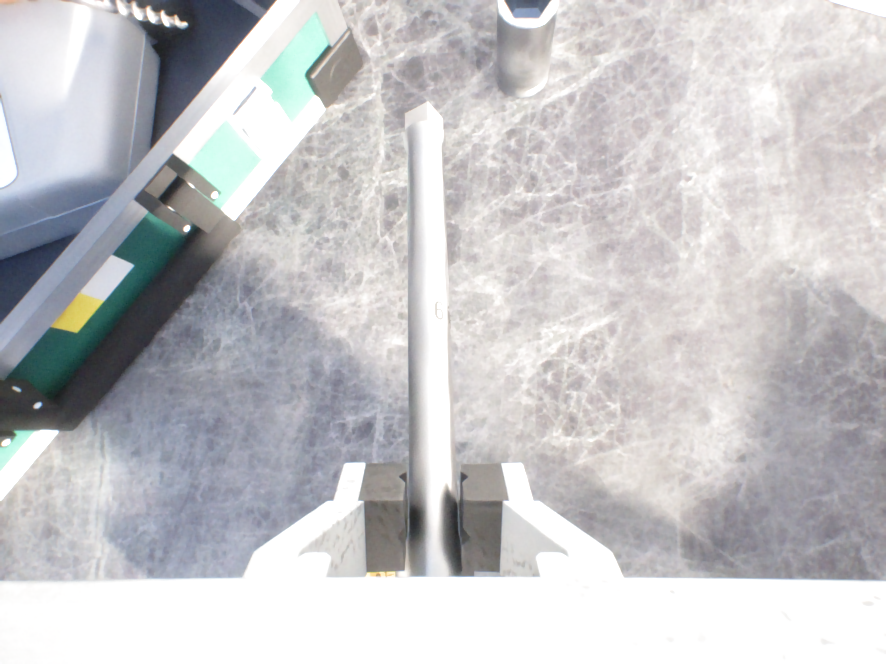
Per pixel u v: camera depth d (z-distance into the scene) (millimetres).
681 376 313
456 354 328
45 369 307
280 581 83
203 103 286
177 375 343
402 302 337
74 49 307
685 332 317
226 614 76
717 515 298
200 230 326
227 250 355
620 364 317
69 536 332
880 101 330
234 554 320
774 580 84
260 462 328
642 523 301
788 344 310
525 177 344
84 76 306
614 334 321
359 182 354
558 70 354
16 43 310
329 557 98
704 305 318
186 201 294
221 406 337
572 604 78
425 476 134
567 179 341
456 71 362
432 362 146
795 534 293
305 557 98
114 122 313
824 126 330
